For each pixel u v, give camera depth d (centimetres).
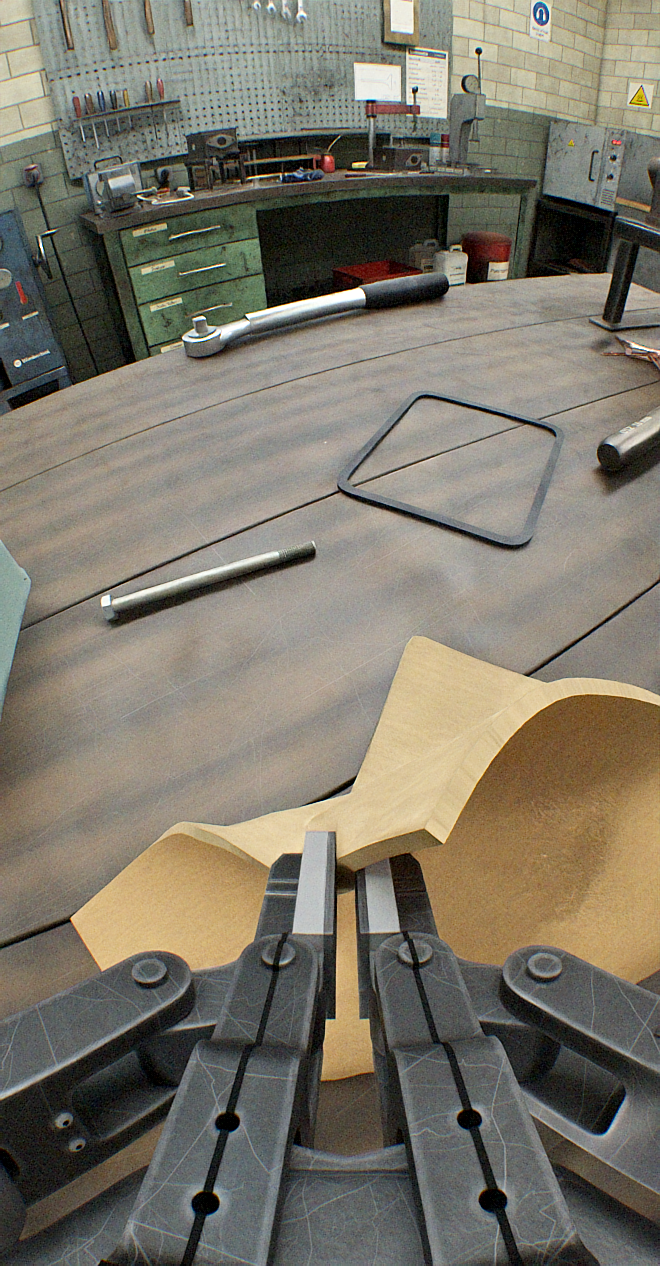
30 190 156.5
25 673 24.3
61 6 99.6
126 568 28.9
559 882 12.1
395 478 33.1
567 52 195.6
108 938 15.4
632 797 11.4
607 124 237.0
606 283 68.2
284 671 23.9
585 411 38.8
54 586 28.3
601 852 11.7
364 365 44.8
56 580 28.6
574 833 12.0
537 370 43.9
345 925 14.1
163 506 32.5
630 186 227.1
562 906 11.8
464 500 31.4
